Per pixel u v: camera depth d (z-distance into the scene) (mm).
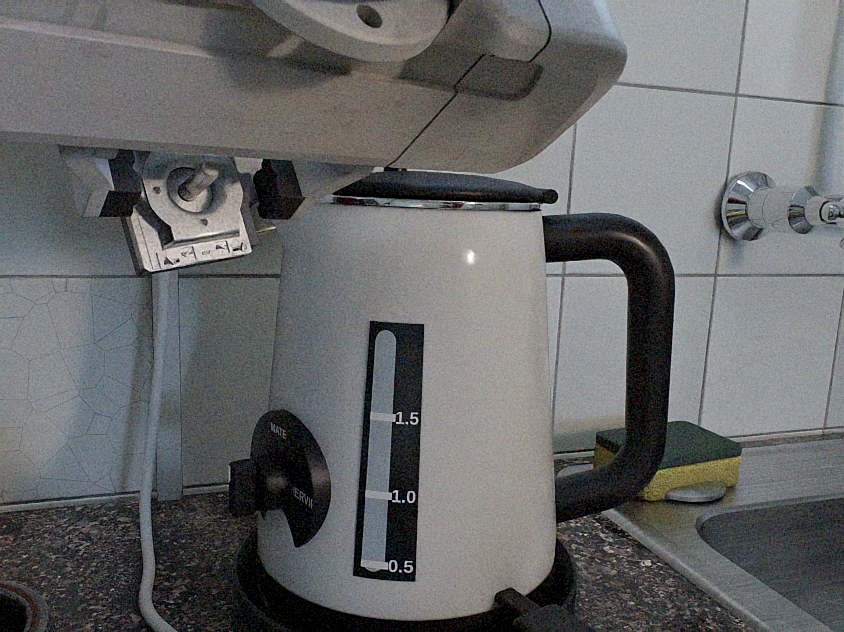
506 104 227
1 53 151
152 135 188
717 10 601
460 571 327
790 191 581
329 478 328
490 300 322
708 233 639
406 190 311
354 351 320
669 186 617
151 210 238
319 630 336
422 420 318
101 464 507
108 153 201
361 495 322
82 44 155
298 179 258
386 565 322
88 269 482
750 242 656
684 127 611
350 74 193
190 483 531
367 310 317
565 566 402
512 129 241
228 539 459
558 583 391
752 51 619
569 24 193
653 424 392
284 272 356
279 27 172
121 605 385
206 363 518
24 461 491
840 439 687
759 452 645
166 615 378
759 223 617
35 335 479
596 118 583
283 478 335
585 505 397
